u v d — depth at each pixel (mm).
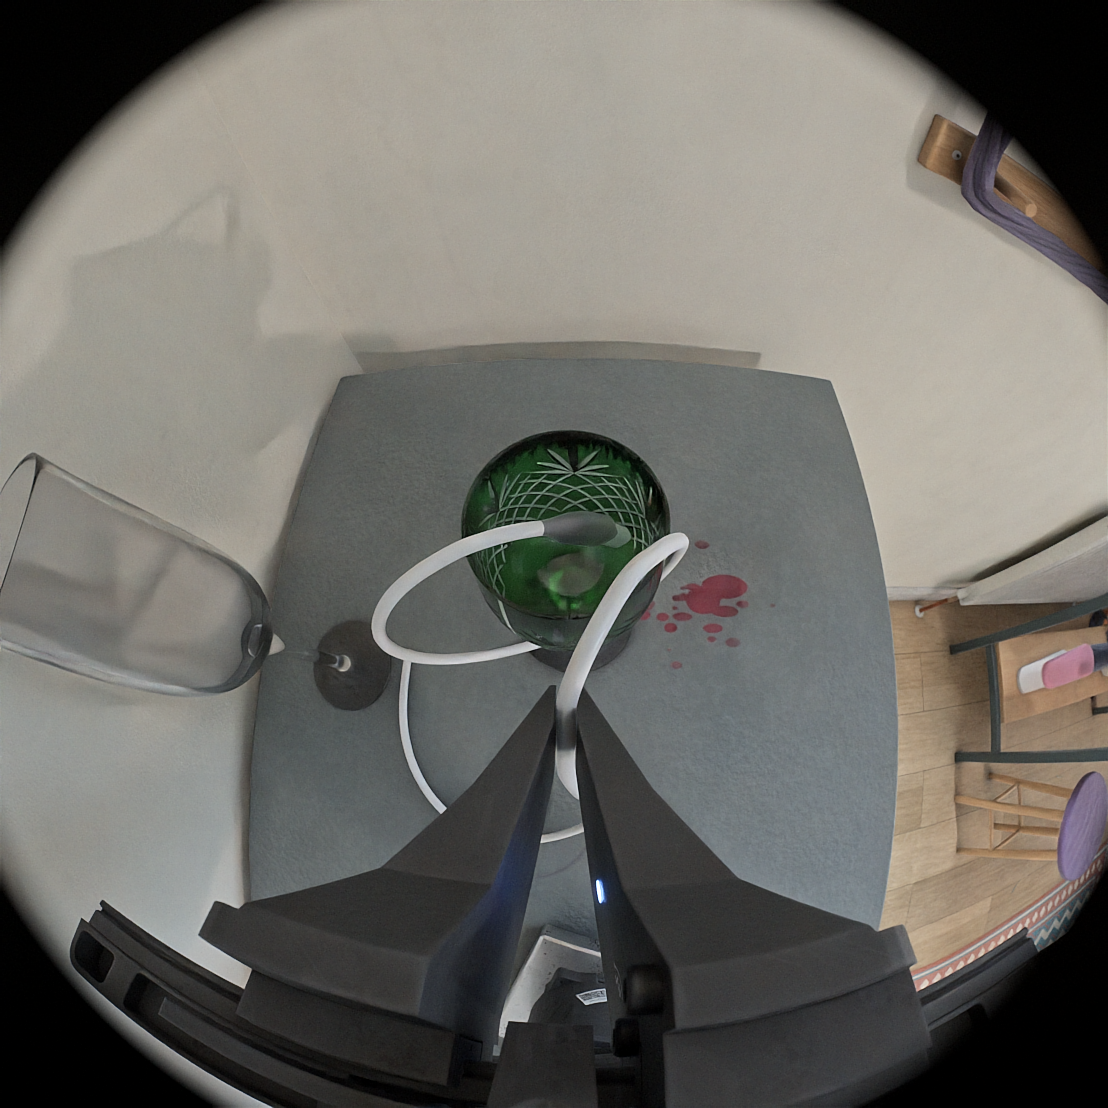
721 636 239
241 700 255
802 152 163
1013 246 145
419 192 225
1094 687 667
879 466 494
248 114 133
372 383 330
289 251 253
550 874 203
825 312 290
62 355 100
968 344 260
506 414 303
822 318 297
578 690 91
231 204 176
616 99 157
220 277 193
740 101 142
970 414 347
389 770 229
